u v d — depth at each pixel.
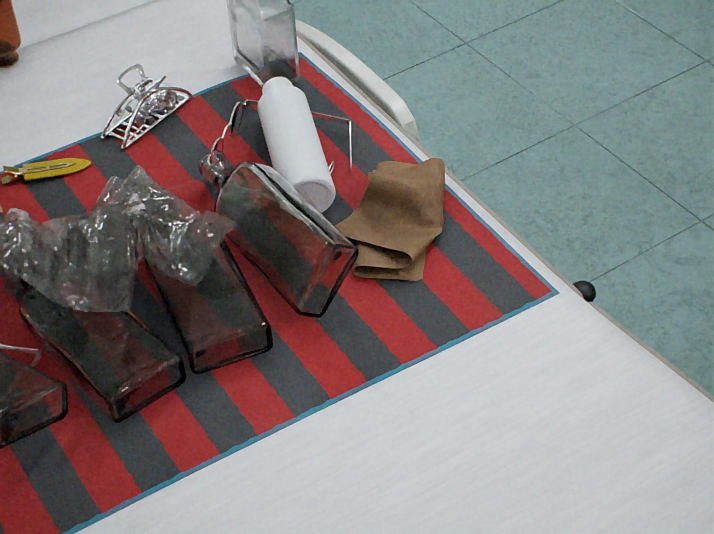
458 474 1.119
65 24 1.611
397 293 1.281
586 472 1.107
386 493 1.111
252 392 1.204
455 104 2.440
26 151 1.449
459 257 1.311
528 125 2.391
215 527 1.101
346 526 1.089
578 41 2.557
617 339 1.222
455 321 1.253
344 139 1.441
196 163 1.423
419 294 1.279
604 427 1.143
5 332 1.266
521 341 1.231
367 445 1.154
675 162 2.308
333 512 1.102
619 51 2.530
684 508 1.069
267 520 1.102
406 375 1.210
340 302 1.276
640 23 2.589
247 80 1.519
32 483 1.144
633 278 2.122
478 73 2.500
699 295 2.091
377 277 1.294
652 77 2.472
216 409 1.192
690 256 2.151
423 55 2.545
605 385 1.180
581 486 1.097
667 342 2.027
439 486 1.111
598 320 1.243
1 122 1.486
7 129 1.477
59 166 1.419
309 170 1.318
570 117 2.402
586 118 2.398
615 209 2.233
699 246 2.165
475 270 1.298
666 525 1.058
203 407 1.194
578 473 1.107
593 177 2.289
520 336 1.236
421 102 2.447
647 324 2.054
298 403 1.193
